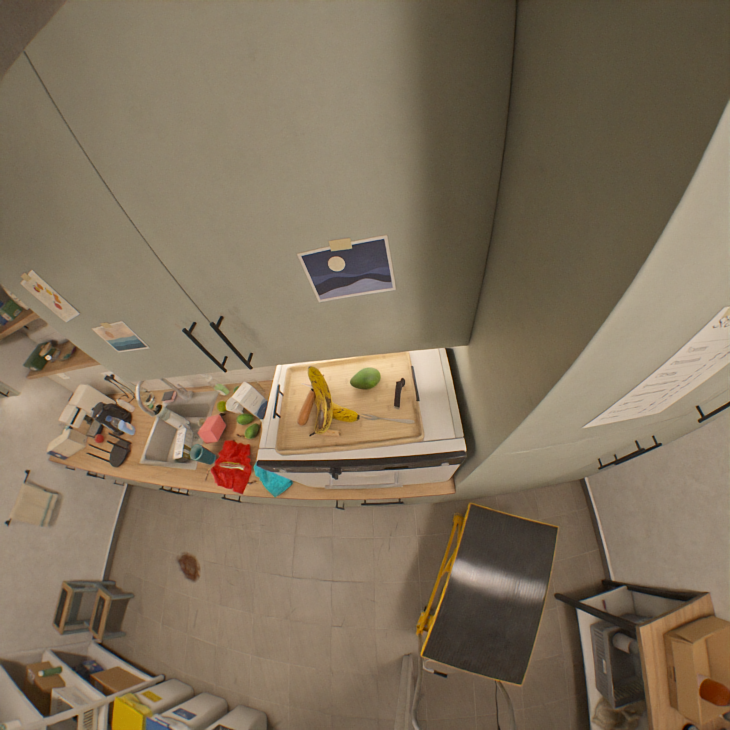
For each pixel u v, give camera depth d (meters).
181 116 0.192
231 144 0.232
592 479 1.372
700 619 0.402
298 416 0.626
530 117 0.180
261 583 1.390
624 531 1.023
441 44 0.161
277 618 1.247
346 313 0.483
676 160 0.072
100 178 0.220
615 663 0.655
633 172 0.100
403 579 1.348
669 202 0.084
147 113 0.178
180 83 0.164
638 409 0.325
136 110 0.171
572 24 0.087
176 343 0.530
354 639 1.149
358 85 0.196
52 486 1.145
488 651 0.675
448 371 0.683
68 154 0.178
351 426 0.622
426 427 0.599
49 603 0.804
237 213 0.307
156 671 0.944
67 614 0.810
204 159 0.239
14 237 0.232
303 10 0.131
